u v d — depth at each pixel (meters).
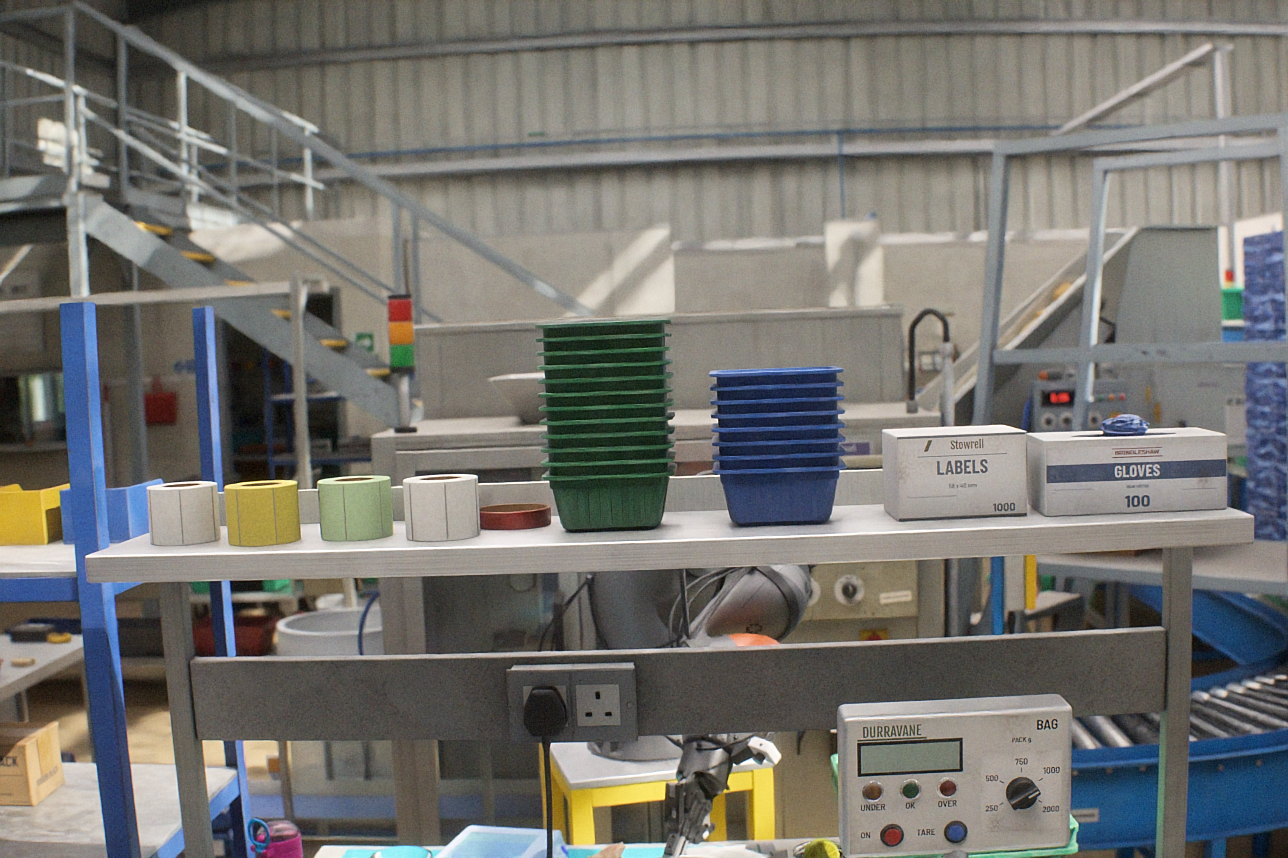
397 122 14.068
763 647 1.663
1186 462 1.470
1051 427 5.958
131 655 6.821
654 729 1.668
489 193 14.071
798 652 1.654
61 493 2.008
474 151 14.043
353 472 10.026
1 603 9.389
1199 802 3.206
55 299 6.371
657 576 2.654
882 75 13.845
